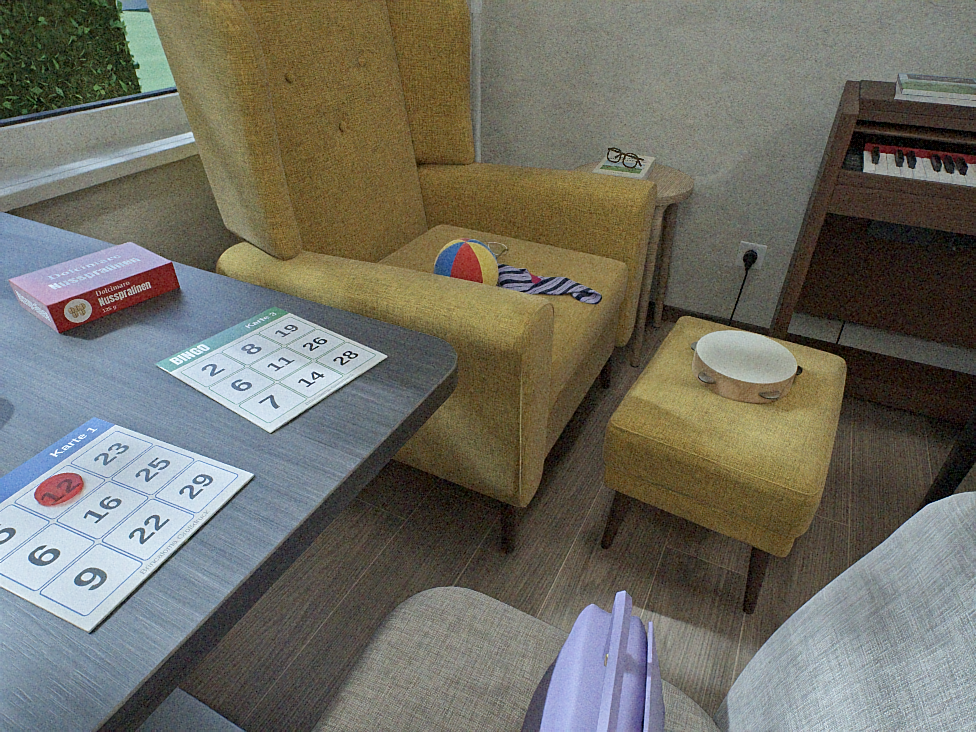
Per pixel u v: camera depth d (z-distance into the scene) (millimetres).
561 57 1909
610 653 344
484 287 1024
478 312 975
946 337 1720
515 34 1937
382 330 674
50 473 483
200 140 1145
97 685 347
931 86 1344
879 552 461
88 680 350
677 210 1891
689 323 1435
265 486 477
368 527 1394
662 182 1756
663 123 1870
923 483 1531
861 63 1578
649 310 2197
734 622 1207
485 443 1132
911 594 421
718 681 1109
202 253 1445
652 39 1769
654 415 1143
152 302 721
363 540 1364
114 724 339
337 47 1344
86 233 1192
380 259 1576
